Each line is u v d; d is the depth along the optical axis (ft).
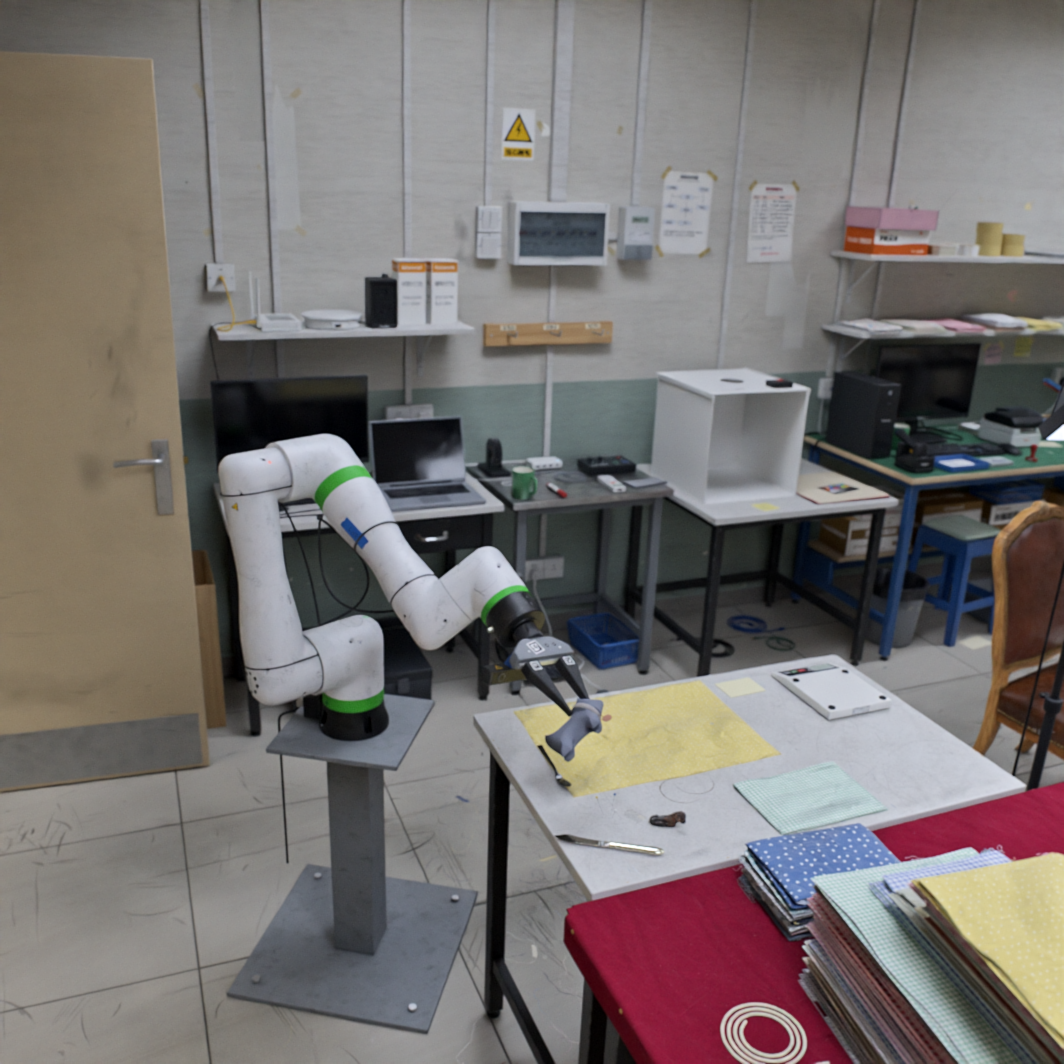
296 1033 7.239
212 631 10.779
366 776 7.380
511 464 12.632
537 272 12.075
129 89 8.176
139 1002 7.445
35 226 8.301
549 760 6.174
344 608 12.585
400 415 11.912
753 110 12.410
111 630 9.628
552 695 5.790
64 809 9.644
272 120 10.420
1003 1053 3.462
